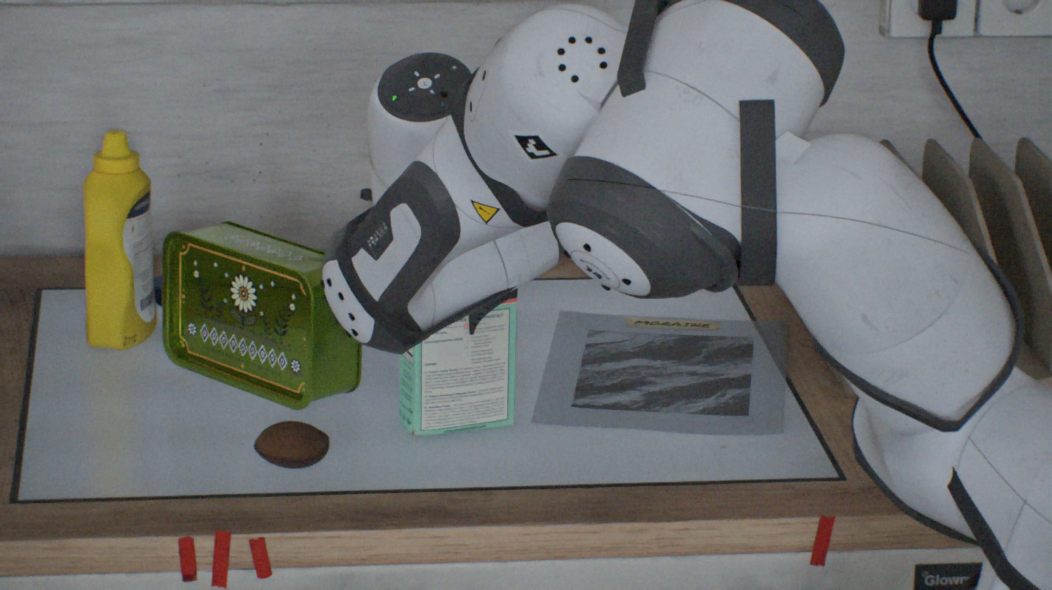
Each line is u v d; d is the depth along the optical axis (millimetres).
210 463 2400
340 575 2286
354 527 2282
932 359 1777
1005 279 1813
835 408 2542
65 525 2276
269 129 2930
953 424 1790
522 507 2325
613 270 1744
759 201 1735
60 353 2637
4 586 2257
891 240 1728
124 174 2615
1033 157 2793
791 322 2751
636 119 1742
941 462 1896
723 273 1751
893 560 2337
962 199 2703
